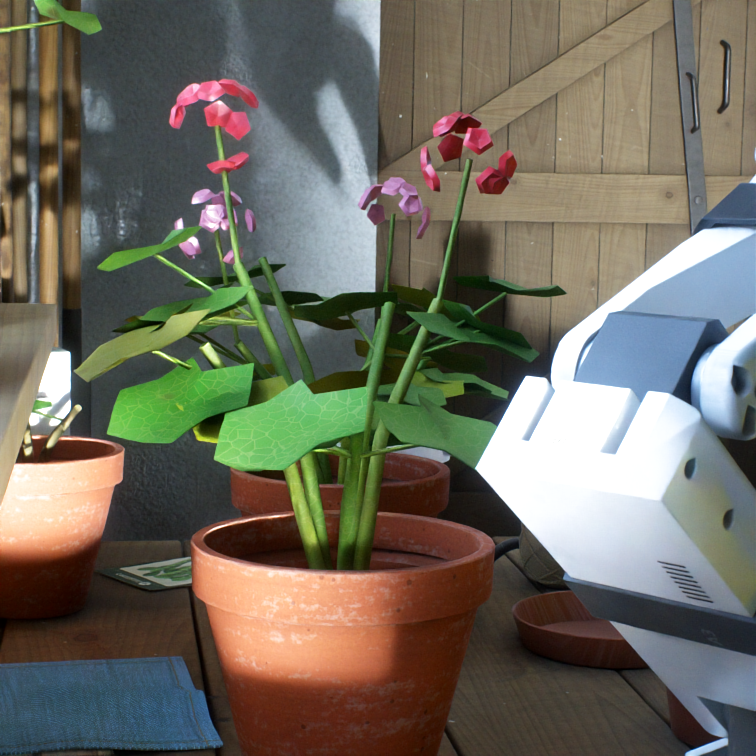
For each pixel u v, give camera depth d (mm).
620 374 422
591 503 409
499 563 1450
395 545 973
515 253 4562
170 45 4119
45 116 2506
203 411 837
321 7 4155
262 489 1120
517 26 4497
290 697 863
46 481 1214
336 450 827
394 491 1111
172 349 4199
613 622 468
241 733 899
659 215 4572
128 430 844
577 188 4536
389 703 864
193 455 4234
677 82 4567
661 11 4514
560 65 4496
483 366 979
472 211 4507
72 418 1306
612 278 4603
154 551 1471
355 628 846
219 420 848
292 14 4148
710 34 4564
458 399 4586
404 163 4473
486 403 4597
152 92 4126
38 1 910
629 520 407
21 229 3010
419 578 846
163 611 1280
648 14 4511
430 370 1157
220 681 1112
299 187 4195
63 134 3192
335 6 4159
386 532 974
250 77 4151
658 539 408
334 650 849
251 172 4177
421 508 1127
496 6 4484
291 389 816
